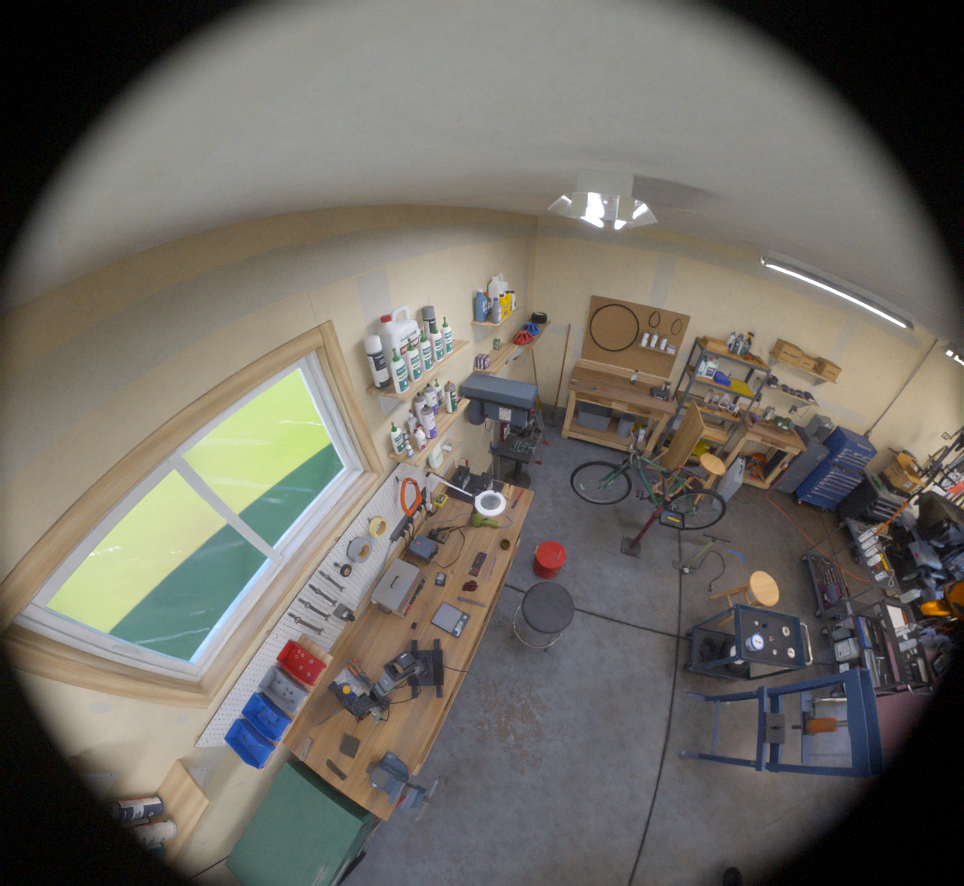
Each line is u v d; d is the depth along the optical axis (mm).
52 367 217
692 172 270
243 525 788
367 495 1356
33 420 200
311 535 1088
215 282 483
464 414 2263
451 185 611
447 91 135
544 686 1845
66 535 268
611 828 1018
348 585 1314
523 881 812
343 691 1166
